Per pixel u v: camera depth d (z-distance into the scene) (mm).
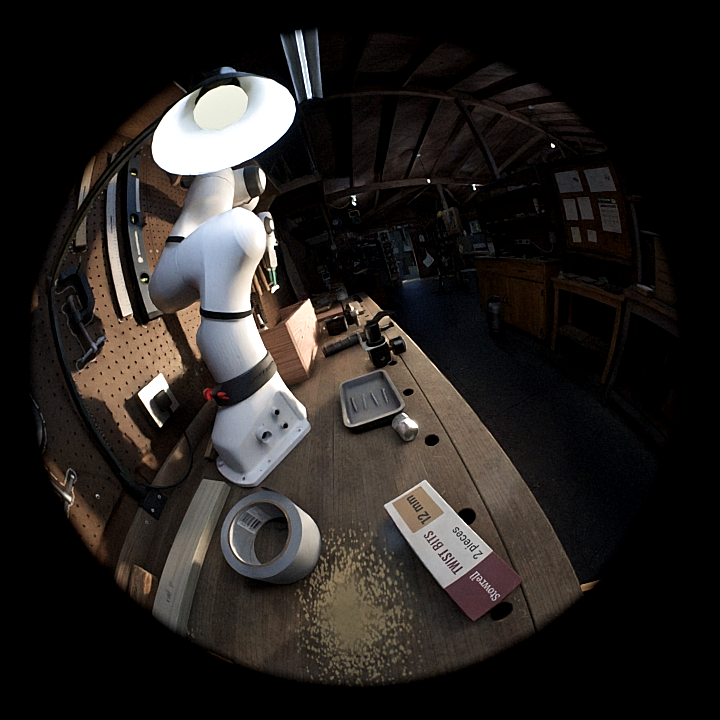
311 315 766
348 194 3458
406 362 452
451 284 5101
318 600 90
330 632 54
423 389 351
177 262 192
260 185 352
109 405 170
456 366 1825
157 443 283
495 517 124
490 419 1152
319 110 1232
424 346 2384
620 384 515
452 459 211
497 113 931
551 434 802
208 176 208
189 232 224
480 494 156
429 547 109
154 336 336
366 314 931
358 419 331
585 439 603
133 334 266
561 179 617
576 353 1204
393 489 202
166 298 219
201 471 285
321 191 1514
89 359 135
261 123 102
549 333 1460
